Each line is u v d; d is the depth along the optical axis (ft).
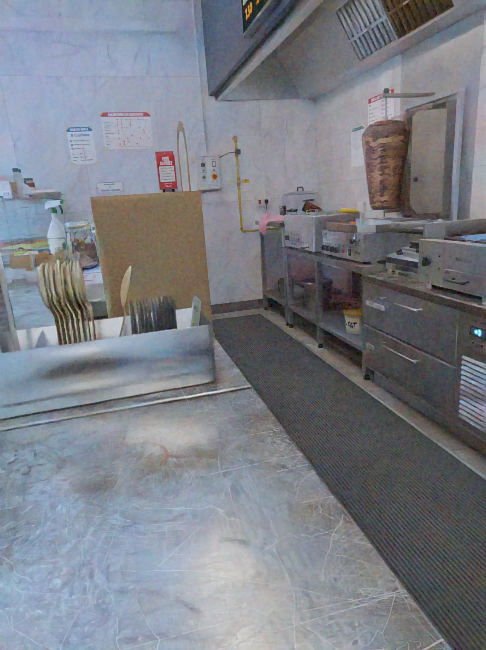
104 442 1.531
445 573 4.627
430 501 5.668
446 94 8.941
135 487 1.277
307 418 7.929
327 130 14.284
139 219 2.277
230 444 1.463
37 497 1.265
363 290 8.727
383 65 11.112
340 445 7.032
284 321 14.063
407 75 10.287
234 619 0.861
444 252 6.695
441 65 9.254
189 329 1.873
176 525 1.117
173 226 2.332
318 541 1.035
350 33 10.696
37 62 12.596
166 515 1.154
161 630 0.850
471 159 8.798
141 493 1.248
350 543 1.023
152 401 1.819
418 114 8.817
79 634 0.855
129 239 2.285
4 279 1.748
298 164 15.104
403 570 4.688
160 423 1.634
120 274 2.311
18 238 13.474
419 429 7.336
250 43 9.608
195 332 1.883
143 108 13.525
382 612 0.856
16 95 12.647
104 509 1.194
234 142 14.415
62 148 13.224
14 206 13.254
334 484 6.107
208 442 1.484
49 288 1.732
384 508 5.595
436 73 9.414
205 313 2.484
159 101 13.592
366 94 11.963
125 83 13.255
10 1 12.143
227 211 14.861
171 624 0.860
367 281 8.514
